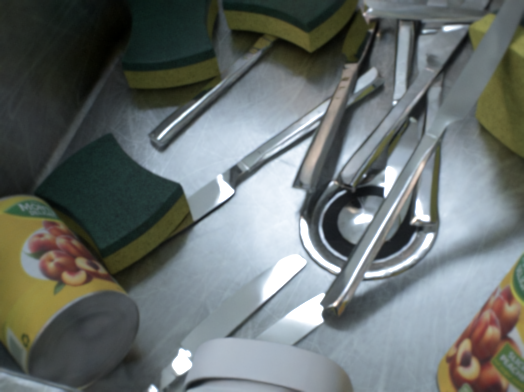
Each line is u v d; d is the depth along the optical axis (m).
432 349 0.609
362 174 0.683
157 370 0.629
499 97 0.672
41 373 0.594
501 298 0.512
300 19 0.762
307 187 0.677
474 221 0.663
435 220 0.661
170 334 0.645
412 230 0.666
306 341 0.626
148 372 0.629
